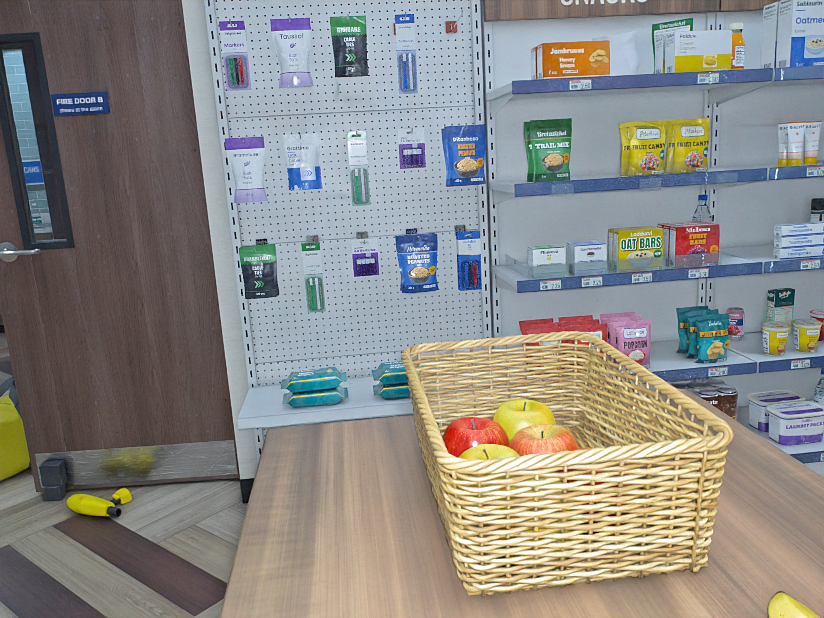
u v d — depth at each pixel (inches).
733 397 88.13
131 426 108.40
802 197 100.91
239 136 90.36
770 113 97.70
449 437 28.69
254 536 26.75
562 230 97.92
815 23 83.20
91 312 104.24
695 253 86.51
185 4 88.25
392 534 26.31
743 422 100.77
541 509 22.42
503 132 94.08
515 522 21.23
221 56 88.07
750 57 95.69
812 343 92.23
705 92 95.64
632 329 89.44
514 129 94.16
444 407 34.26
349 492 29.86
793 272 103.27
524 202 96.45
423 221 95.43
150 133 98.97
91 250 102.23
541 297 99.68
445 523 24.48
